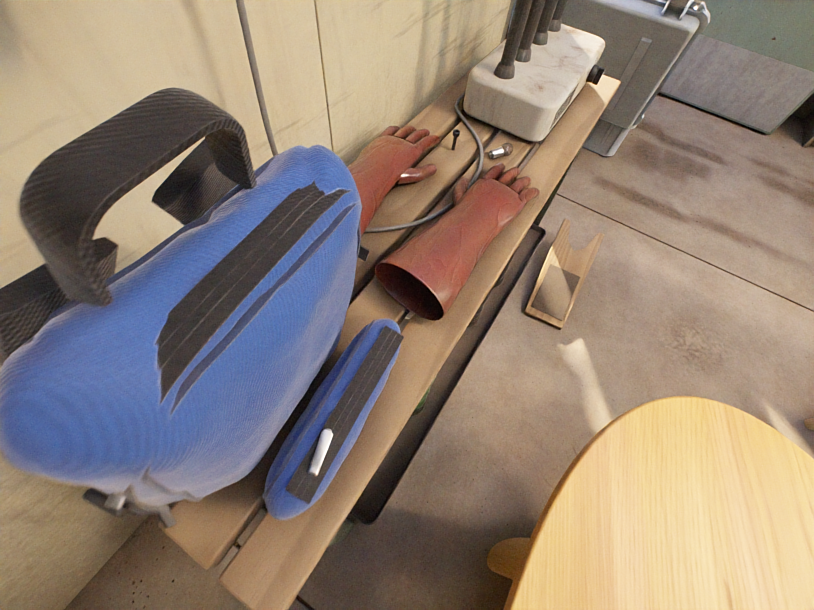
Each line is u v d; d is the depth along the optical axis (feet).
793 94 4.863
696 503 1.386
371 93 2.148
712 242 4.105
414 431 2.772
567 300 3.387
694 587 1.247
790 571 1.293
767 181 4.771
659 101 5.614
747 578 1.273
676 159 4.869
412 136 2.111
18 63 0.882
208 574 2.256
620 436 1.496
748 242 4.150
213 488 0.845
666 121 5.335
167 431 0.495
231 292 0.538
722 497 1.404
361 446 1.332
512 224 1.974
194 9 1.145
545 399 3.004
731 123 5.443
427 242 1.565
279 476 0.887
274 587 1.106
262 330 0.603
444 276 1.488
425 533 2.454
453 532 2.469
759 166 4.931
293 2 1.423
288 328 0.652
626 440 1.489
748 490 1.424
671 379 3.185
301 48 1.564
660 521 1.344
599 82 2.842
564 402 3.003
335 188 0.689
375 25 1.885
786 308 3.694
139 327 0.480
